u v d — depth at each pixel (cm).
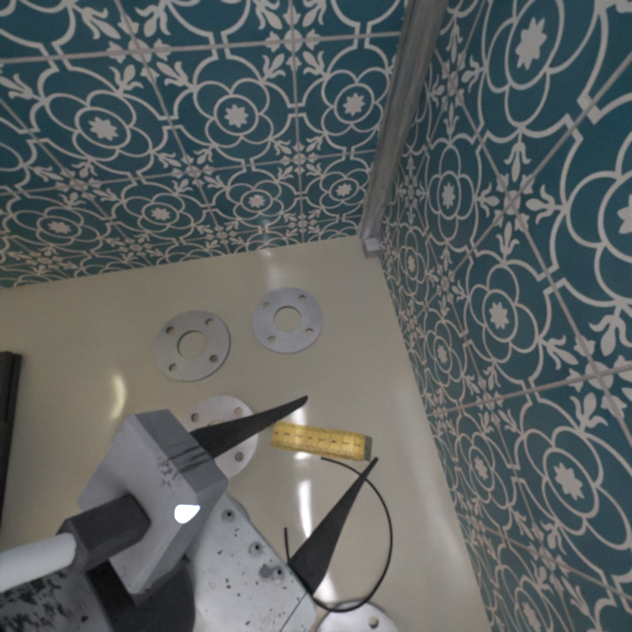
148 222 51.1
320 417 53.4
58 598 9.9
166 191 46.3
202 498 8.9
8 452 48.7
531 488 30.6
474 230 32.2
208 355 55.1
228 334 56.6
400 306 57.6
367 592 45.4
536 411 28.1
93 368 54.2
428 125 37.2
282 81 35.8
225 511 16.4
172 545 9.1
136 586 8.9
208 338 56.2
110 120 35.7
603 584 24.3
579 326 22.4
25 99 32.2
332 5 30.5
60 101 33.0
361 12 31.5
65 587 10.2
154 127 37.5
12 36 27.7
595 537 24.2
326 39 33.0
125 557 9.1
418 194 42.9
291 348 56.4
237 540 15.6
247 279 61.7
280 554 46.4
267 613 13.7
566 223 21.9
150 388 53.6
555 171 22.0
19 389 52.4
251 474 49.8
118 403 52.4
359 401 54.7
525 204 25.1
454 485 48.3
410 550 47.4
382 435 53.0
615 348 20.1
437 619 44.7
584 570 25.9
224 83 34.7
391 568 46.5
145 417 10.2
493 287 30.8
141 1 27.4
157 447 9.4
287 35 31.9
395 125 40.8
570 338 23.3
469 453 41.7
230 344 57.0
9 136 35.0
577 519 25.7
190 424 51.0
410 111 39.4
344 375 56.2
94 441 50.3
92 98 33.4
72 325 56.6
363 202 57.7
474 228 32.1
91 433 50.6
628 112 17.1
